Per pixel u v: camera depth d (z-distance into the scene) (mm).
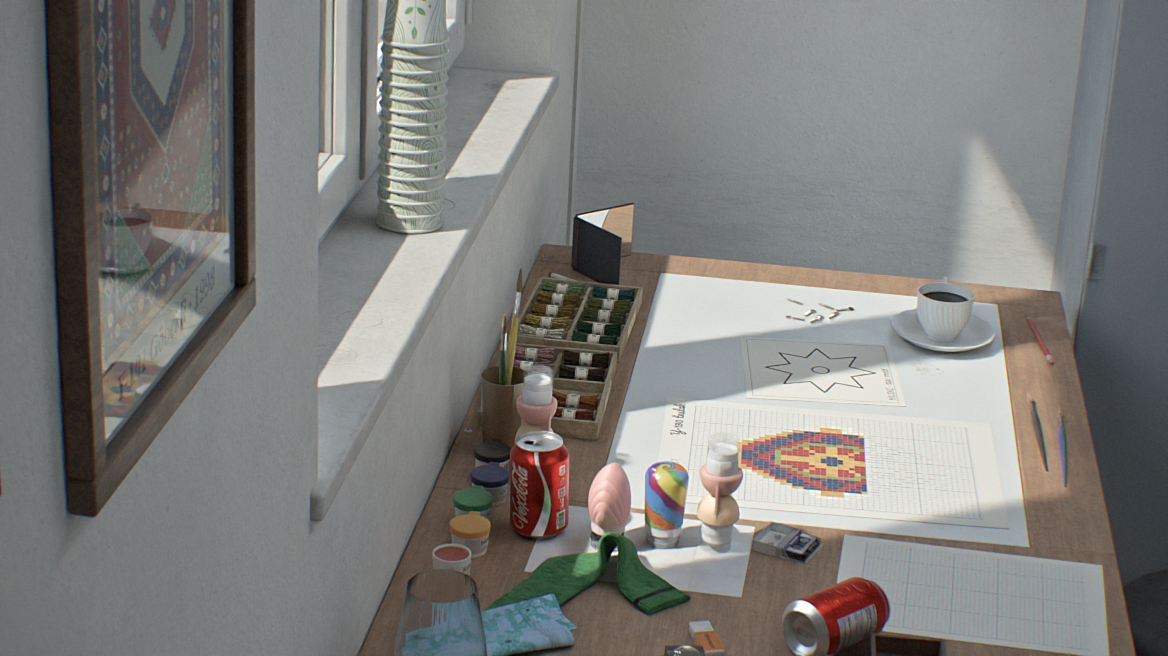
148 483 1381
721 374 2826
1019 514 2475
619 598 2250
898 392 2793
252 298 1529
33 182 1125
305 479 1832
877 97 3523
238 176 1483
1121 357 3172
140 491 1365
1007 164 3532
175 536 1453
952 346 2939
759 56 3527
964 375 2860
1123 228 3099
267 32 1570
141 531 1374
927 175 3559
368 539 2133
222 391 1541
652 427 2660
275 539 1743
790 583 2296
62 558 1225
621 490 2315
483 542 2316
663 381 2796
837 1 3474
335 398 2043
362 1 2458
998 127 3512
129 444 1273
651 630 2190
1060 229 3509
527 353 2802
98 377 1205
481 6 3150
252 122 1483
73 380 1191
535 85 3110
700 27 3523
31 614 1180
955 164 3545
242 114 1466
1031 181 3537
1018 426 2709
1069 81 3466
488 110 2978
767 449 2611
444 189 2645
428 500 2444
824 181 3589
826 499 2489
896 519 2448
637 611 2226
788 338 2955
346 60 2394
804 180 3593
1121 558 3291
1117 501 3257
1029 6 3431
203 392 1492
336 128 2425
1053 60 3457
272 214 1637
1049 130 3501
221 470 1558
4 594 1135
